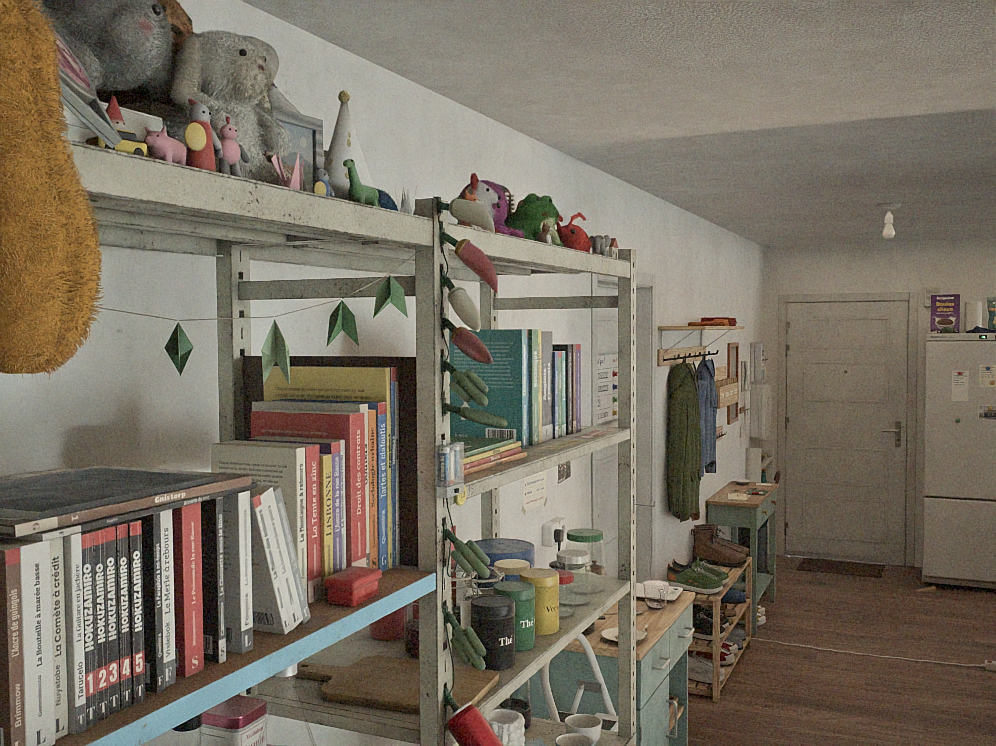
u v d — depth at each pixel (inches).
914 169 156.91
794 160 147.70
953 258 284.10
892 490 294.00
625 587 90.47
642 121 119.14
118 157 33.55
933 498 265.20
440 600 56.03
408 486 57.11
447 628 56.89
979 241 281.06
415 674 65.36
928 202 198.76
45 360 26.59
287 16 78.44
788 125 122.08
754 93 105.29
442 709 56.44
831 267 298.39
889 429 291.48
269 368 43.48
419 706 59.98
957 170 158.21
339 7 76.34
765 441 301.18
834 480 300.90
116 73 38.69
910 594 261.95
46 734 32.47
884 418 294.05
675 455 191.83
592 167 151.87
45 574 32.35
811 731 173.58
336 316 48.15
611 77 98.18
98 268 27.54
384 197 68.18
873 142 133.71
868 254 293.78
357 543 53.00
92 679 34.26
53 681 32.99
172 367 68.41
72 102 30.78
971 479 260.90
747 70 95.86
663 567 195.70
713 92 104.71
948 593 262.67
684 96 106.43
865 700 187.81
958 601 254.96
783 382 305.58
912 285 289.04
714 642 186.96
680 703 142.81
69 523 33.60
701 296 224.65
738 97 107.06
